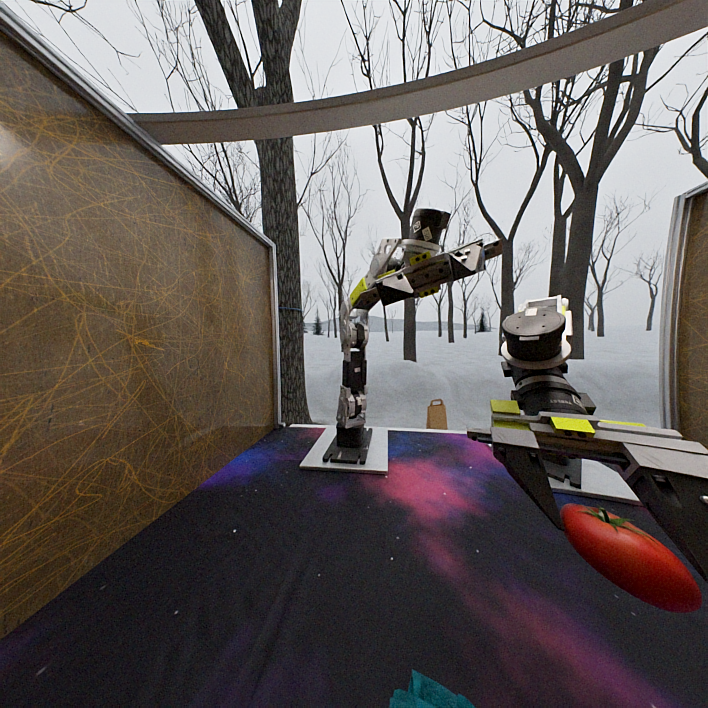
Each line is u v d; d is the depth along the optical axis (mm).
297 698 227
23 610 313
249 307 683
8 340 285
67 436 324
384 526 385
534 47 325
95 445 348
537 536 376
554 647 260
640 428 217
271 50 1789
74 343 328
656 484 194
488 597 293
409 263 300
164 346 434
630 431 219
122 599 315
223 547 363
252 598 296
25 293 296
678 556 371
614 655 262
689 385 636
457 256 254
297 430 794
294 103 370
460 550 346
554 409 244
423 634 260
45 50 331
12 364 287
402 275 265
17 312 291
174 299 455
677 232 647
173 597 308
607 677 248
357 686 231
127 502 389
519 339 255
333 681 234
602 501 462
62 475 323
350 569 320
